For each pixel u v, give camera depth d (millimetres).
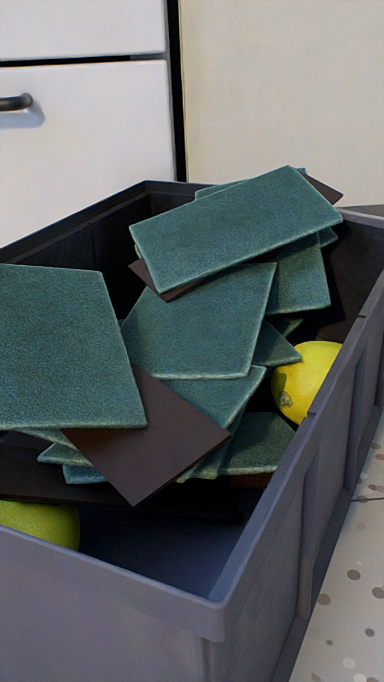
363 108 721
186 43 679
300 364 496
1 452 399
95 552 422
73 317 458
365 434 519
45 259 555
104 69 667
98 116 688
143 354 473
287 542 309
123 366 429
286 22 675
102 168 715
